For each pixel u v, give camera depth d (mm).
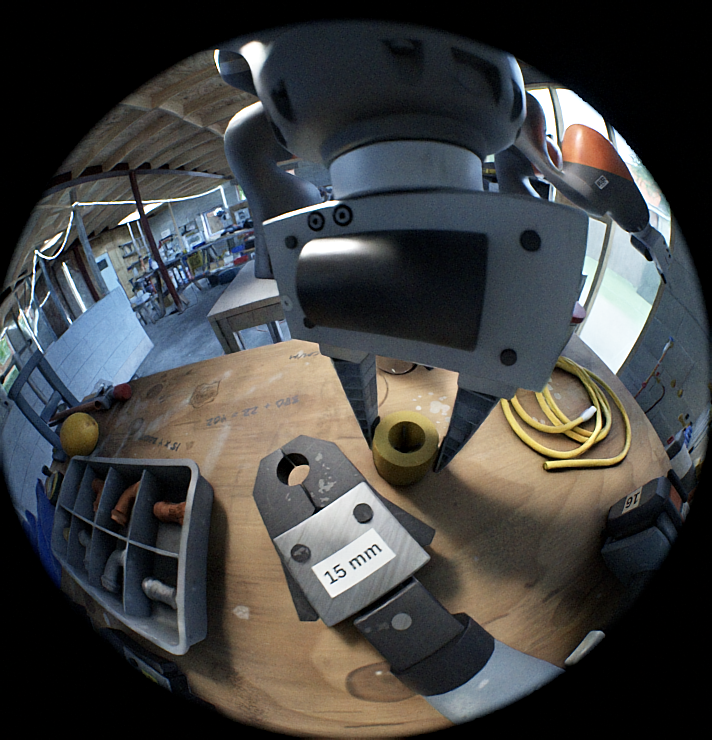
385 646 56
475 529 130
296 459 156
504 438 179
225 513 157
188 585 88
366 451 192
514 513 130
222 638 75
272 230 82
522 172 378
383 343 91
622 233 2787
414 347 84
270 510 121
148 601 77
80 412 189
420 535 101
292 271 91
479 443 181
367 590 81
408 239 54
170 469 154
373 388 150
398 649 54
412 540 96
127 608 51
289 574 93
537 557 99
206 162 2574
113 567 82
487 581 99
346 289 65
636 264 2725
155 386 297
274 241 86
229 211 5546
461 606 91
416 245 53
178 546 127
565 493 126
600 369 213
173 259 2675
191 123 1022
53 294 1172
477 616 82
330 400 239
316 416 225
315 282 69
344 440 203
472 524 134
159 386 295
